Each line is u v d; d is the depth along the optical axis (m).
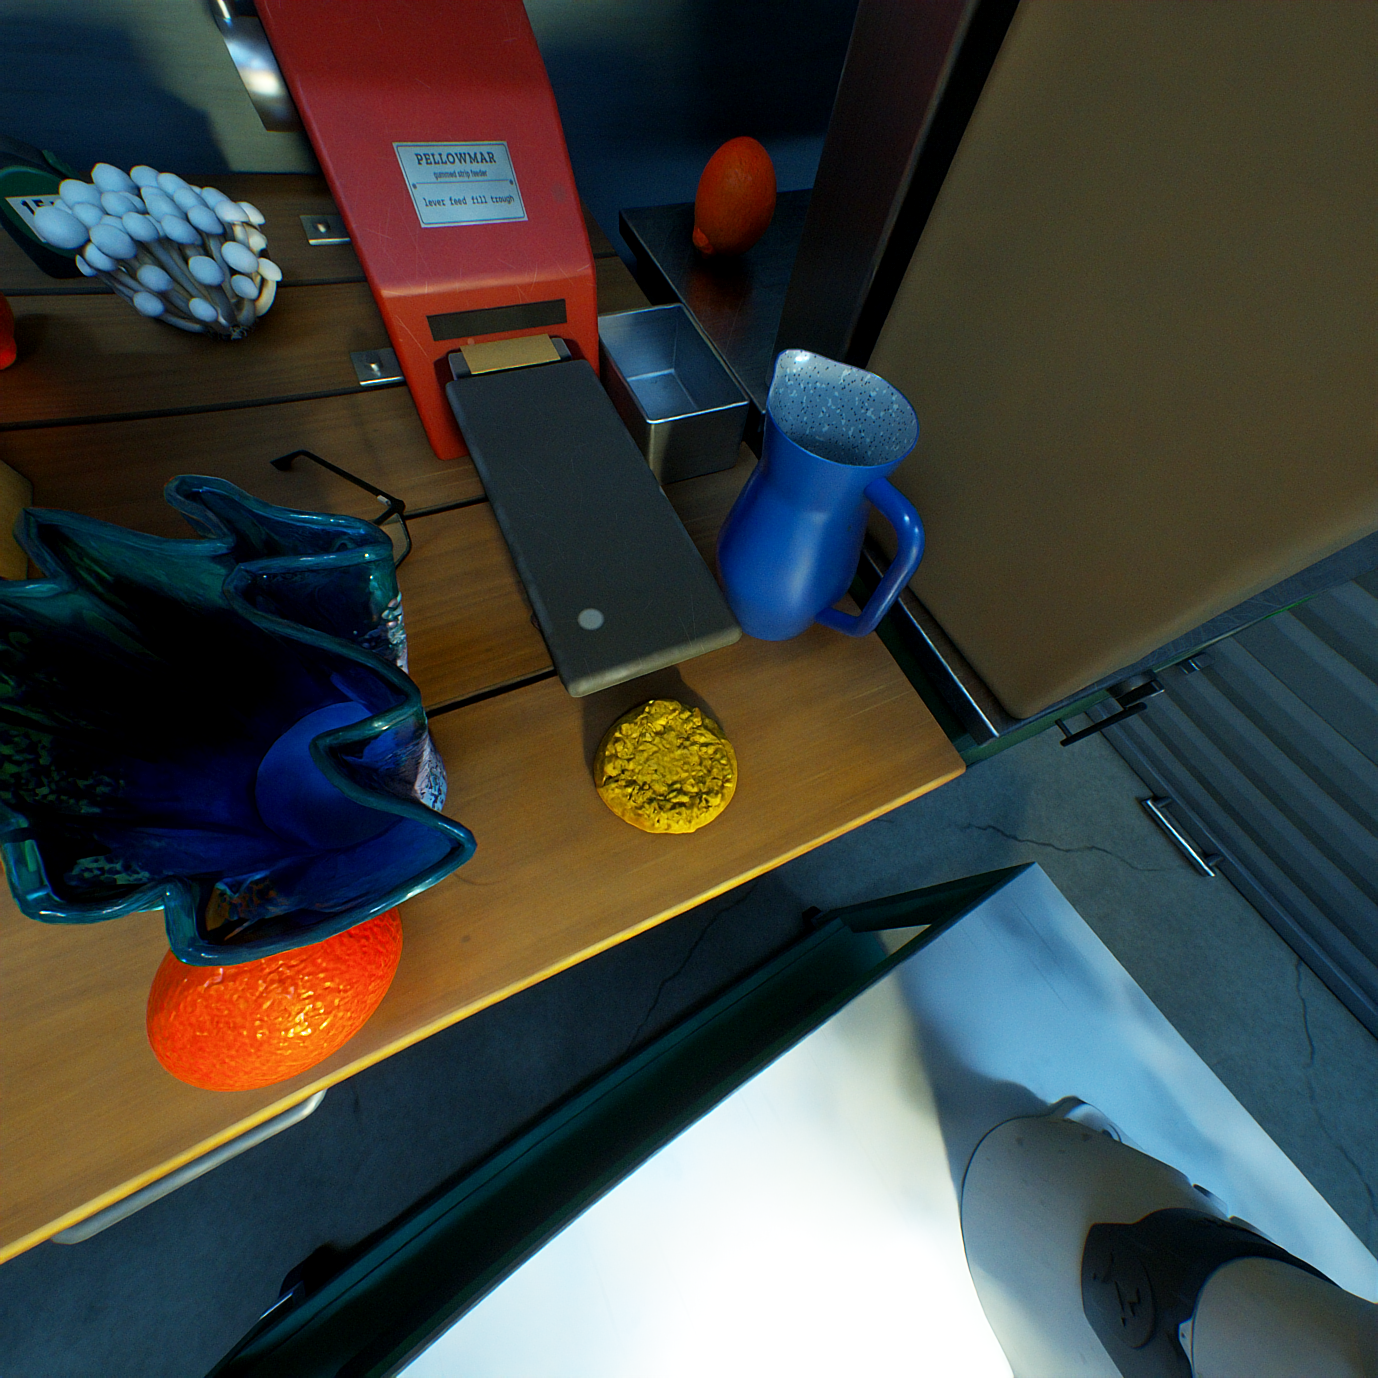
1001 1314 0.349
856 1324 0.351
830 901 1.088
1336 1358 0.226
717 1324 0.343
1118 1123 0.415
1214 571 0.246
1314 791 1.043
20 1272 0.771
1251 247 0.208
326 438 0.414
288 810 0.279
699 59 0.615
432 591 0.365
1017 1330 0.340
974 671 0.387
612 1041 0.942
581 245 0.345
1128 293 0.240
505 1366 0.327
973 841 1.178
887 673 0.378
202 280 0.389
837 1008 0.431
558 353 0.365
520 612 0.366
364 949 0.209
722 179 0.519
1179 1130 0.419
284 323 0.463
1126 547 0.272
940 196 0.293
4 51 0.457
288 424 0.415
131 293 0.406
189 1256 0.788
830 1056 0.411
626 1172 0.372
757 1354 0.340
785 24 0.626
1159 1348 0.265
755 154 0.515
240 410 0.415
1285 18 0.189
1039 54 0.243
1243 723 1.096
